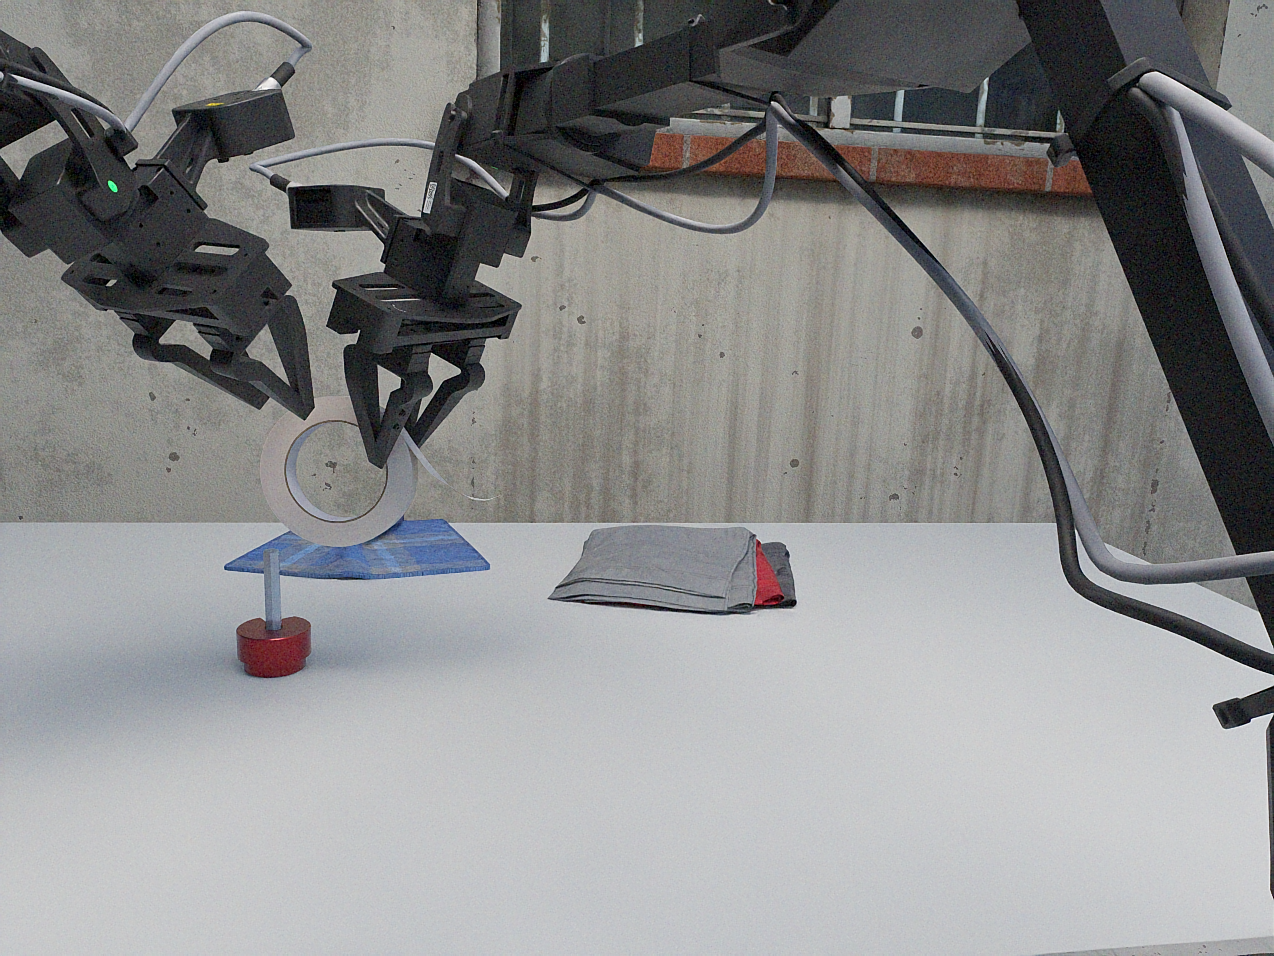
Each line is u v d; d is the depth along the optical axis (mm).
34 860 473
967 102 4781
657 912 455
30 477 1197
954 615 872
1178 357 253
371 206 627
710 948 433
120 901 447
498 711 649
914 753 617
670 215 556
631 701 673
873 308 1321
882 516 1388
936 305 1335
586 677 708
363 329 587
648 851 502
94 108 445
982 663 766
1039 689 722
